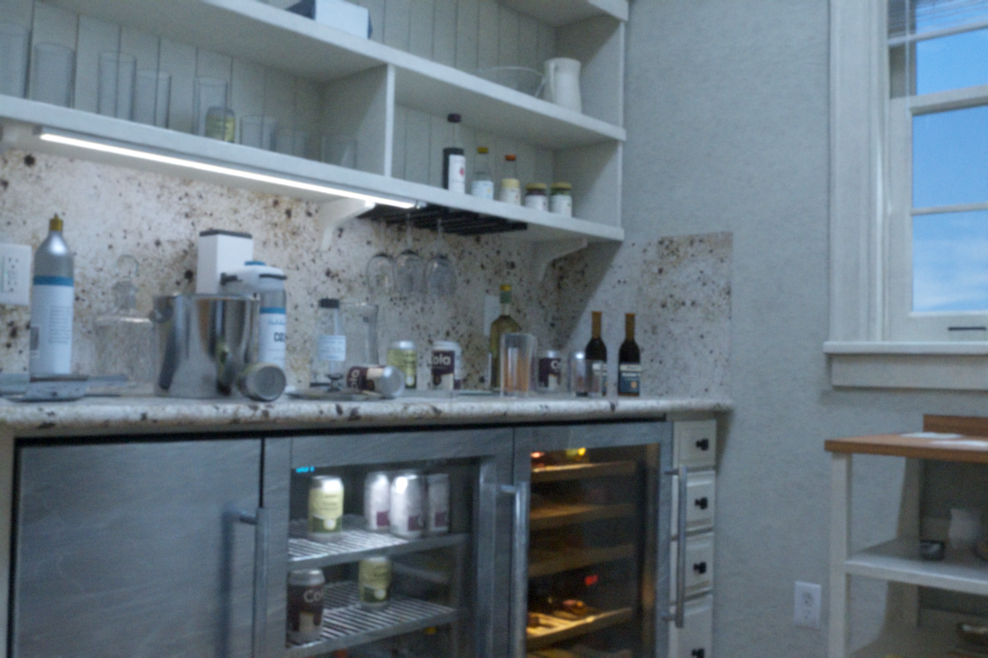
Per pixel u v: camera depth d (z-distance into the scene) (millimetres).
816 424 2439
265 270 1932
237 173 1917
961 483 2194
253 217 2193
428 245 2601
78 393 1384
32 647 1258
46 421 1233
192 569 1435
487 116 2631
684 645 2457
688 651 2471
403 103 2522
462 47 2725
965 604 2173
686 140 2744
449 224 2484
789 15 2544
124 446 1358
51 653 1277
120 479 1353
